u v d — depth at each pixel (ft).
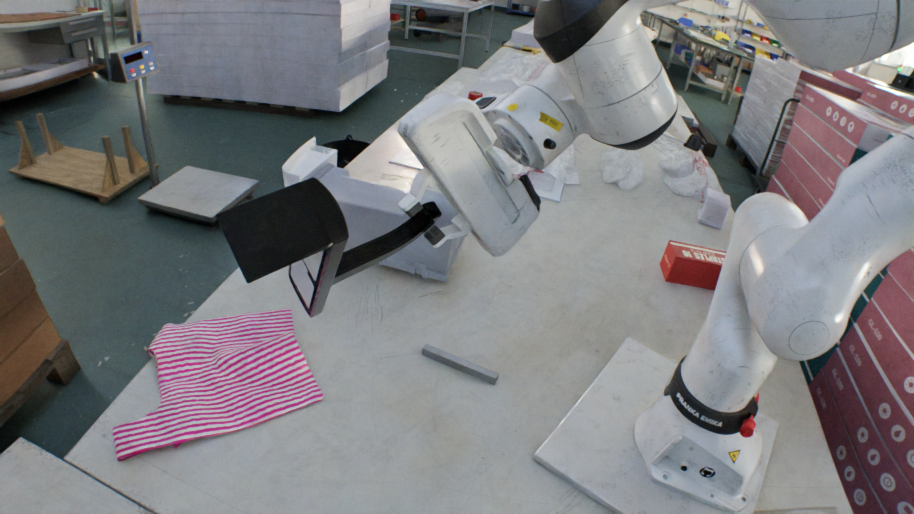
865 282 1.244
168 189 7.604
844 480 2.813
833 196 1.313
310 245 1.095
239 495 1.769
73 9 13.133
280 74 11.014
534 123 1.598
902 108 4.618
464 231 1.760
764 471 2.029
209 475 1.813
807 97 4.997
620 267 3.495
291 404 2.183
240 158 9.519
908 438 2.374
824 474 2.051
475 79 7.429
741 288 1.708
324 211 1.141
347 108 12.579
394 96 13.834
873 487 2.533
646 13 31.970
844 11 0.981
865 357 2.962
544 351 2.703
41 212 7.131
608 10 1.218
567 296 3.141
